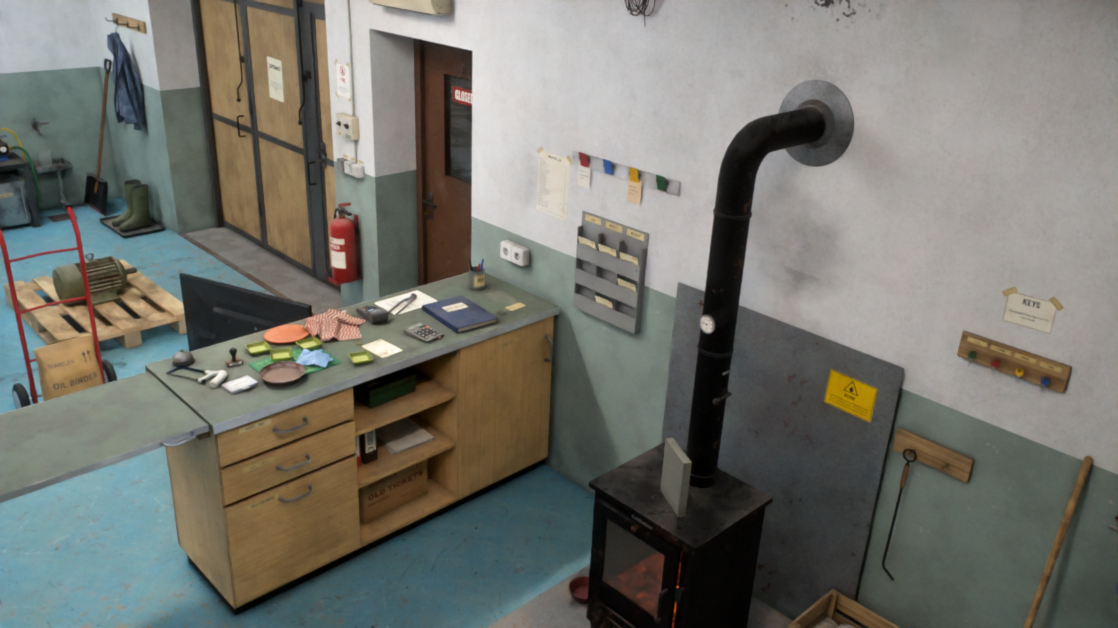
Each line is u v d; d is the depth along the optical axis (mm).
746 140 2957
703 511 3290
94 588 3914
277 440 3574
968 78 2830
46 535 4218
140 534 4247
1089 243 2699
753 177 2976
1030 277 2842
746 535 3374
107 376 5316
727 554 3316
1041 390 2866
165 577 3990
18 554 4095
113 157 8609
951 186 2949
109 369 5307
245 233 7833
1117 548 2858
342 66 5374
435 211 5618
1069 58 2619
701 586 3248
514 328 4270
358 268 5816
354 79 5319
